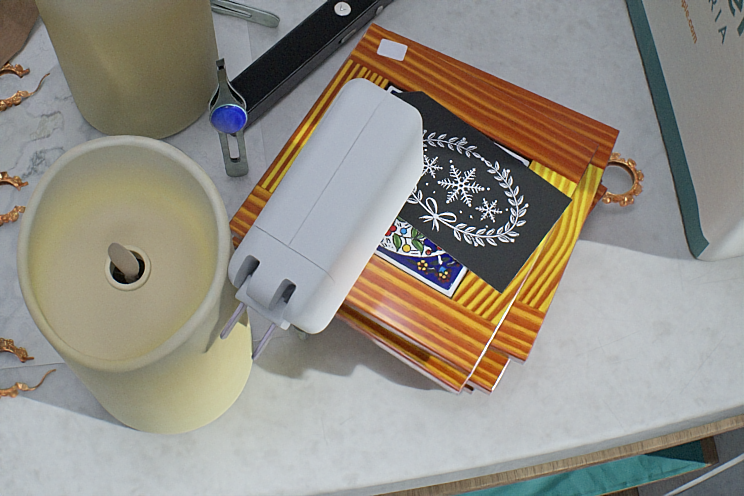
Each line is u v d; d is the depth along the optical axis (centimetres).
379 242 38.3
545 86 49.7
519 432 40.8
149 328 33.0
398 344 39.1
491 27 51.6
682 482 99.0
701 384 41.6
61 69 50.1
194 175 33.0
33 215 33.4
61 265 34.1
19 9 50.5
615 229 45.7
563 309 43.7
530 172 40.9
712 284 44.1
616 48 50.9
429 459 40.3
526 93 43.9
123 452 40.4
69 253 34.4
